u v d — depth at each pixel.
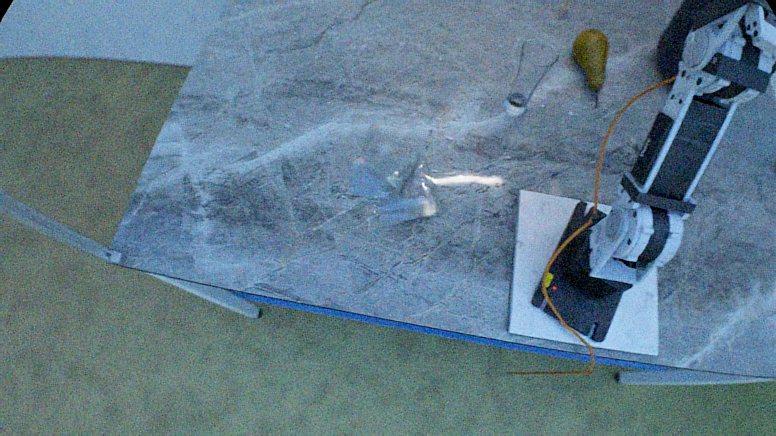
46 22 1.513
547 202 0.657
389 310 0.604
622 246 0.471
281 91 0.747
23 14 1.449
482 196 0.673
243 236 0.643
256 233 0.645
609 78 0.771
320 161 0.694
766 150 0.722
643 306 0.596
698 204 0.673
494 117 0.730
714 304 0.609
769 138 0.733
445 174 0.687
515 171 0.690
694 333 0.592
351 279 0.620
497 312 0.604
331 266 0.627
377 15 0.821
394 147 0.705
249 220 0.653
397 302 0.608
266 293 0.611
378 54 0.781
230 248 0.636
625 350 0.573
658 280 0.623
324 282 0.618
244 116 0.726
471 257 0.634
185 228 0.647
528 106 0.740
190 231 0.645
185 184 0.676
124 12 1.434
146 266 0.623
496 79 0.762
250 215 0.656
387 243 0.641
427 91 0.749
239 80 0.757
